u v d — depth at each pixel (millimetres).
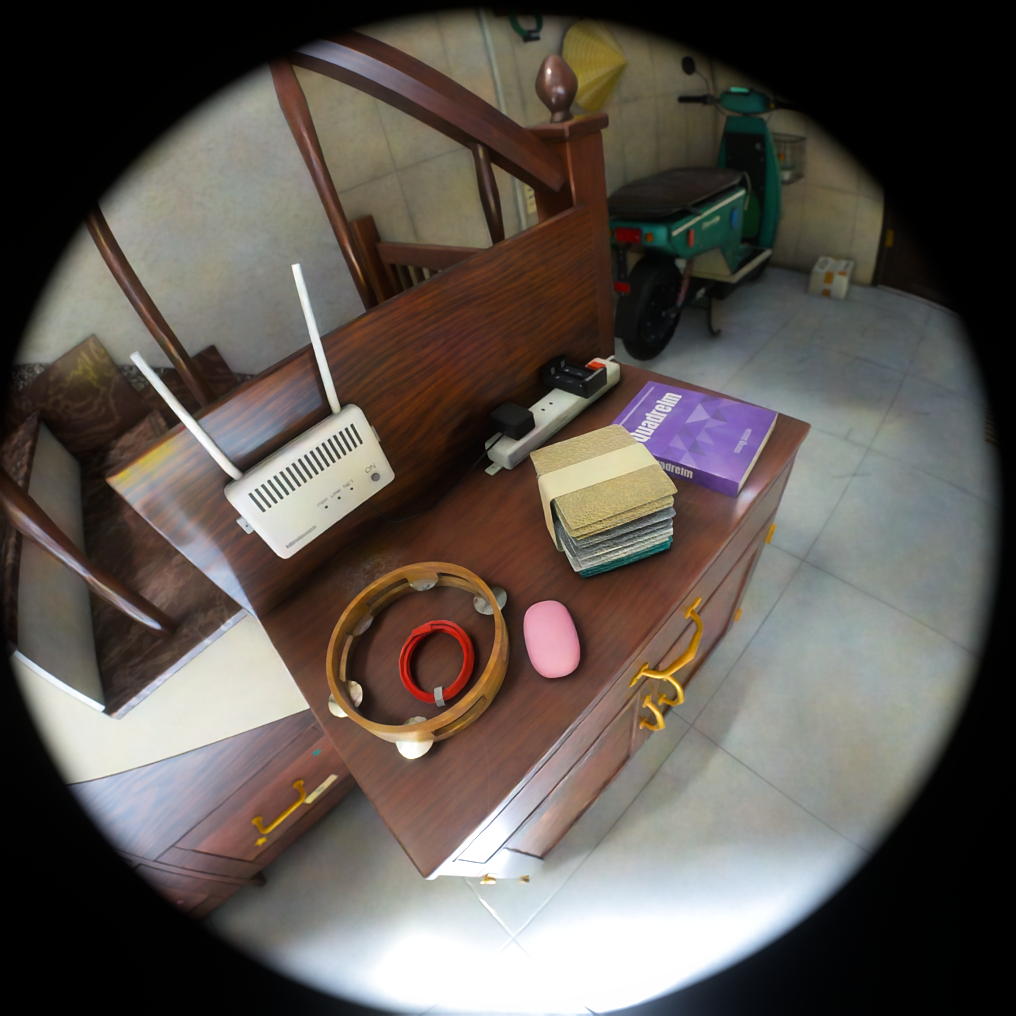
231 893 857
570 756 499
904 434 1422
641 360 2051
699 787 908
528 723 422
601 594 499
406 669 473
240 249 1093
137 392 1069
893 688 926
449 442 670
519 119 1439
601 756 673
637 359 1917
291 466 482
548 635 450
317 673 507
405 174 1288
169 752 603
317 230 1203
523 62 1328
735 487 537
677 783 924
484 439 720
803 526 1281
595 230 726
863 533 1215
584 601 498
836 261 2135
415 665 489
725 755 937
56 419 952
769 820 829
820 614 1095
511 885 858
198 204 973
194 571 644
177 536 456
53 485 794
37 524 399
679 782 924
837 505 1300
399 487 643
